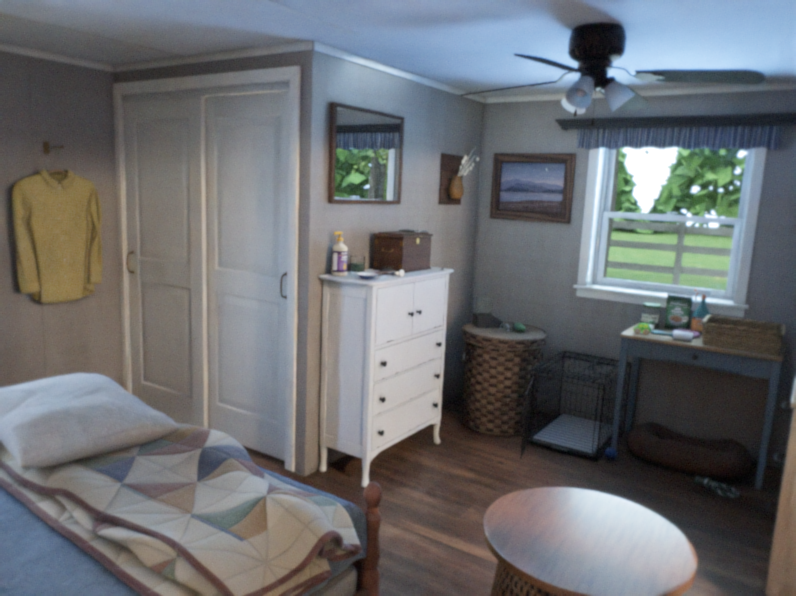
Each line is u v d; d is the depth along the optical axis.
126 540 1.481
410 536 2.817
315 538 1.552
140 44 3.227
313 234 3.159
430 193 4.046
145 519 1.577
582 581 1.520
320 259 3.233
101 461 1.905
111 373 4.106
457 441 3.918
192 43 3.152
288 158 3.221
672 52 2.913
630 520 1.819
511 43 2.871
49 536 1.612
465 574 2.553
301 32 2.832
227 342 3.656
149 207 3.853
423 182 3.959
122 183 3.948
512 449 3.830
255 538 1.514
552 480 3.434
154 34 2.992
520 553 1.627
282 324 3.387
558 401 4.454
